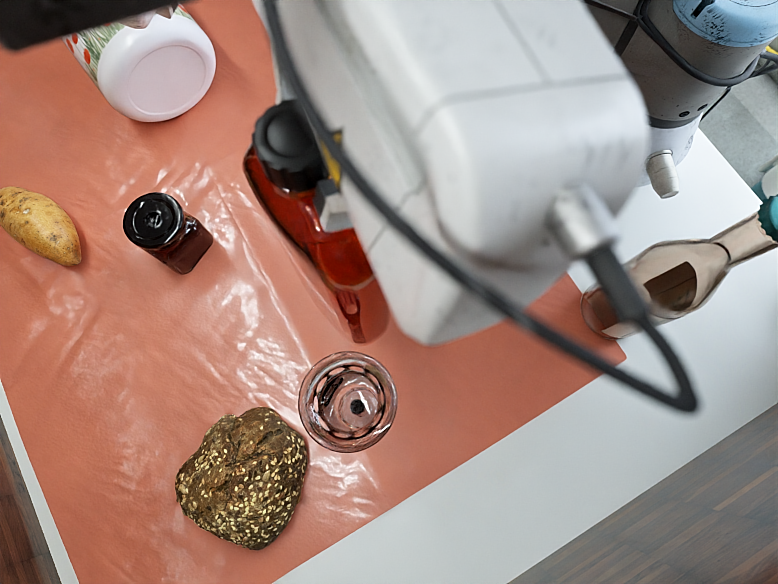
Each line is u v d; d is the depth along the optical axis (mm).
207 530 442
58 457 478
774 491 339
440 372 494
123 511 465
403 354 500
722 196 540
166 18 474
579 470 470
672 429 478
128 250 533
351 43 134
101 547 457
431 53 94
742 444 439
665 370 493
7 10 95
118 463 476
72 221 542
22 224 488
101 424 486
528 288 130
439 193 98
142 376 497
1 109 580
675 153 504
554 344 87
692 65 397
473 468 471
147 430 484
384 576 449
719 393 486
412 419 483
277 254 529
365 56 129
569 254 100
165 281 523
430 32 97
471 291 85
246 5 614
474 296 86
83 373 499
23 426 486
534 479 468
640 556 359
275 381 494
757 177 1398
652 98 444
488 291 85
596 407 484
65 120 575
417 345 502
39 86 588
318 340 504
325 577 449
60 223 501
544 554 451
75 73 592
